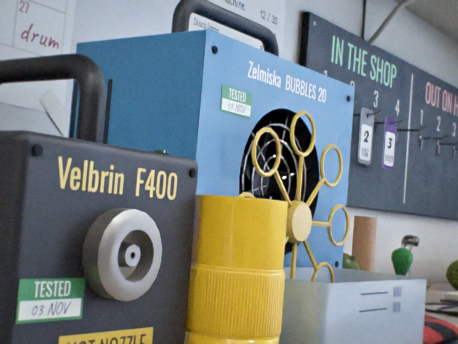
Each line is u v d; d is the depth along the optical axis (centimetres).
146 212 36.9
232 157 52.3
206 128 49.9
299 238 55.9
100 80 37.0
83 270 33.7
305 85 59.8
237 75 52.5
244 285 39.4
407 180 137.6
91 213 34.0
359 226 115.3
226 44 51.4
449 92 152.8
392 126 124.6
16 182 31.0
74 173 33.1
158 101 51.6
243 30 62.7
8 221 30.9
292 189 63.0
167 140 50.8
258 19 100.4
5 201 31.1
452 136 154.9
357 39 120.4
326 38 112.5
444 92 150.7
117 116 53.8
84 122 36.5
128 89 53.4
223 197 40.0
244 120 53.3
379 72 127.1
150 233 35.3
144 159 36.7
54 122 73.4
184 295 39.4
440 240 154.6
